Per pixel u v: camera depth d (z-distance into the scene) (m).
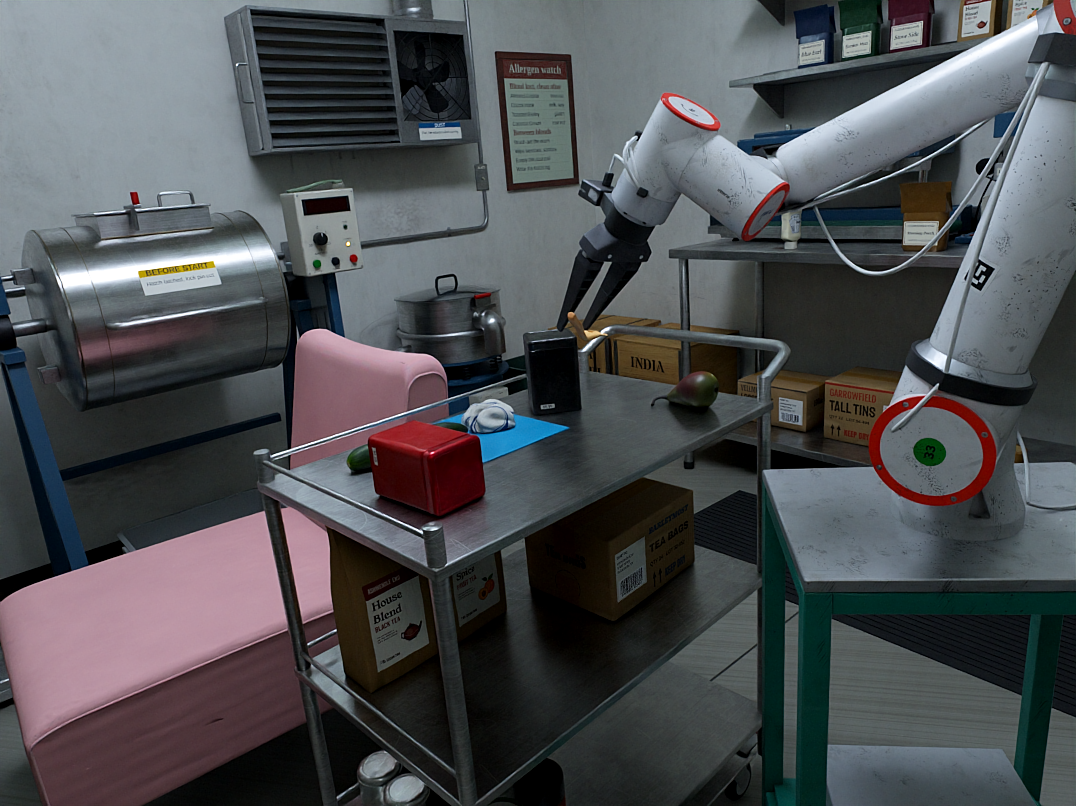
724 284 3.505
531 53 3.532
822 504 1.019
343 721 1.840
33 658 1.350
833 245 0.933
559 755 1.401
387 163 3.159
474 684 1.142
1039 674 1.156
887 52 2.734
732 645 2.004
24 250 2.042
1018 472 1.066
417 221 3.296
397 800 1.206
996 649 1.894
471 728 1.051
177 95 2.601
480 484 0.995
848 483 1.076
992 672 1.814
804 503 1.027
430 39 3.181
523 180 3.630
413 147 3.173
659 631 1.233
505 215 3.605
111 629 1.408
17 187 2.348
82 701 1.215
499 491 1.018
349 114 2.818
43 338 2.165
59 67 2.370
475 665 1.186
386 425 1.532
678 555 1.384
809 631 0.861
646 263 3.819
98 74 2.441
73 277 1.935
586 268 1.019
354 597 1.100
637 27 3.512
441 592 0.838
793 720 1.722
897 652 1.922
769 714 1.236
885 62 2.528
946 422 0.754
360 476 1.111
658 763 1.363
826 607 0.850
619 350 3.495
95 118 2.454
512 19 3.454
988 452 0.739
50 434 2.513
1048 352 2.598
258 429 2.976
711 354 3.348
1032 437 2.700
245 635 1.364
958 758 1.164
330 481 1.102
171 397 2.744
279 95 2.681
